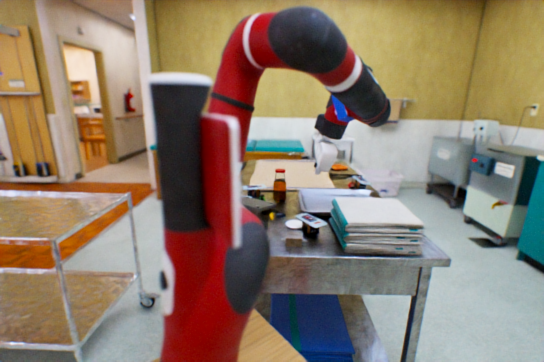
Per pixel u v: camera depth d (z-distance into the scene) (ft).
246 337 2.346
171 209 1.329
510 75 10.637
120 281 5.471
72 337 3.897
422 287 2.830
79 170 15.059
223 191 1.127
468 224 10.144
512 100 10.529
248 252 1.500
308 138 13.603
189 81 1.183
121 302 6.047
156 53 12.477
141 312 5.775
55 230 3.874
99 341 5.077
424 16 12.161
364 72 1.963
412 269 2.801
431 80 12.865
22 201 4.901
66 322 4.466
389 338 5.233
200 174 1.311
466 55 12.568
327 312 4.158
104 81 17.118
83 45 15.154
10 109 13.223
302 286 2.865
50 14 12.972
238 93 1.963
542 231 7.106
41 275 5.616
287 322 3.961
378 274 2.820
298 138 13.607
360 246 2.671
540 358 4.869
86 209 4.600
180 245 1.365
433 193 13.497
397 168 13.969
